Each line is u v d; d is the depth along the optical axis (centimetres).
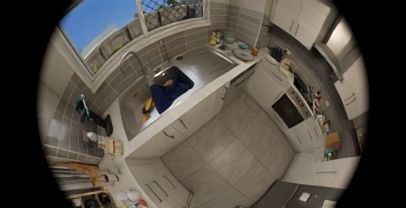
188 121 82.1
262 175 97.4
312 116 53.6
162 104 62.4
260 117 149.2
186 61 85.9
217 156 122.4
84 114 19.4
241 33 91.4
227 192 90.0
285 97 94.9
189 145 131.0
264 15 47.1
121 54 46.0
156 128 55.1
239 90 135.6
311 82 65.6
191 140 134.7
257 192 80.0
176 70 87.1
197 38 90.1
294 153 102.3
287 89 86.0
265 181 89.3
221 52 93.8
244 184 94.5
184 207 42.7
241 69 80.2
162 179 69.5
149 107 78.7
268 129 137.4
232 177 103.9
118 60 47.1
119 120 56.4
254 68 111.5
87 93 29.9
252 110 156.2
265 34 83.1
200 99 64.9
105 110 59.8
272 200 42.1
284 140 122.4
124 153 43.8
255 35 77.9
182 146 130.0
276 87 102.3
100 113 54.1
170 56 87.4
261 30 69.5
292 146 111.4
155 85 71.4
